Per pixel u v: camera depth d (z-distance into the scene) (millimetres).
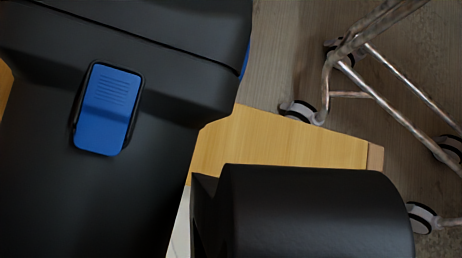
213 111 94
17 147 89
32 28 84
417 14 1662
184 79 92
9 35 83
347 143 466
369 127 1468
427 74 1612
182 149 100
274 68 1391
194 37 93
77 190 88
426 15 1678
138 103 88
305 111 1274
